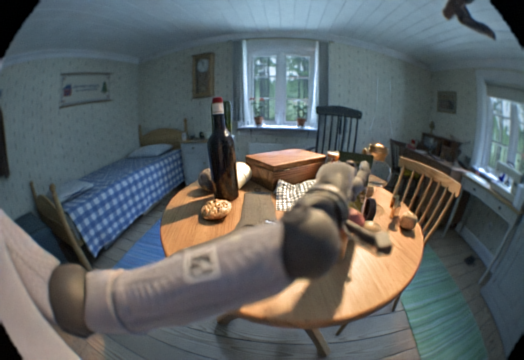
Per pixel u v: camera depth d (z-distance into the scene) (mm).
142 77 2129
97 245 984
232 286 126
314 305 234
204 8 1069
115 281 126
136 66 2005
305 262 136
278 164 583
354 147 1814
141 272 134
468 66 786
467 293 638
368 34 1377
